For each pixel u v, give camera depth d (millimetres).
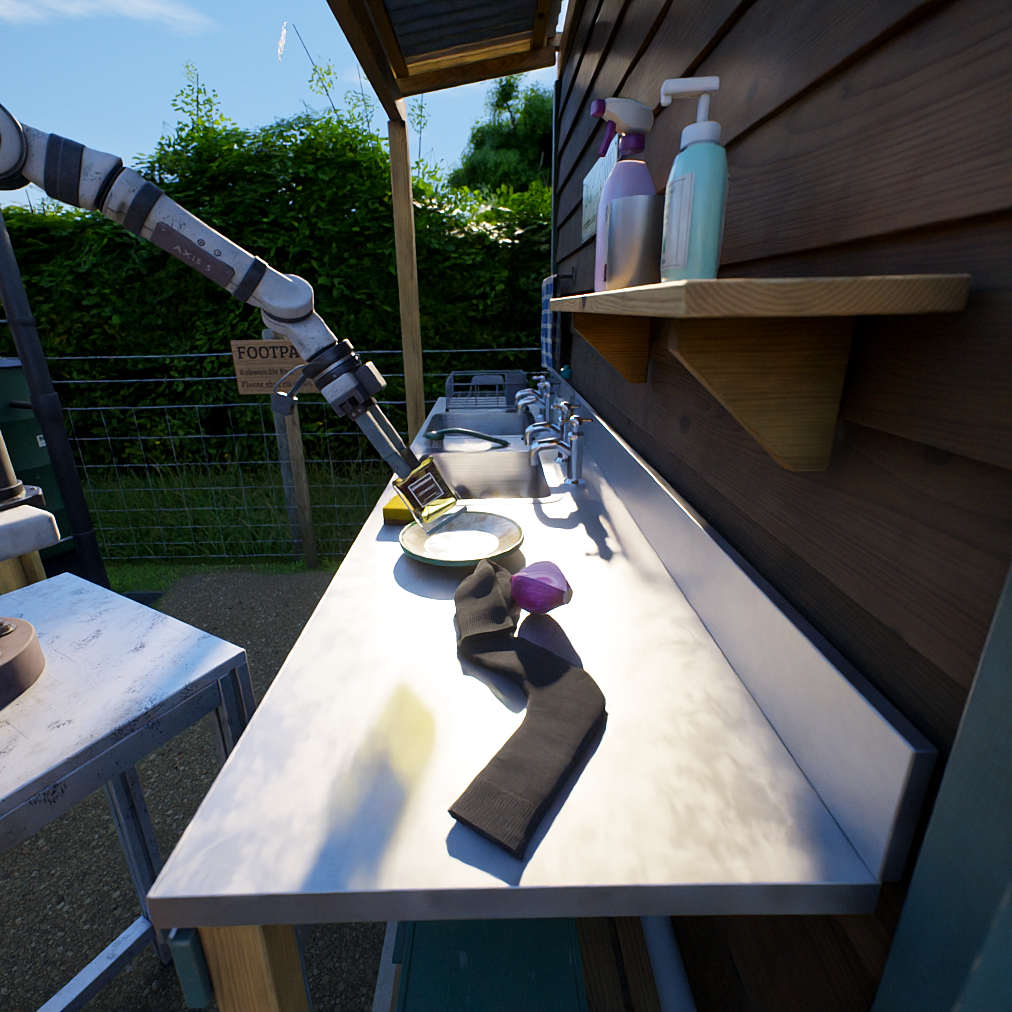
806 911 363
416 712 510
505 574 729
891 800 339
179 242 562
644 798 416
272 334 2464
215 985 393
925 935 322
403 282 2164
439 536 887
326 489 3553
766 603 489
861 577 391
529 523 953
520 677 537
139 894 1031
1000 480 294
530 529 927
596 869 364
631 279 651
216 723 660
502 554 781
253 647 2118
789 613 462
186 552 2923
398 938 646
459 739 477
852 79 409
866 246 396
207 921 361
